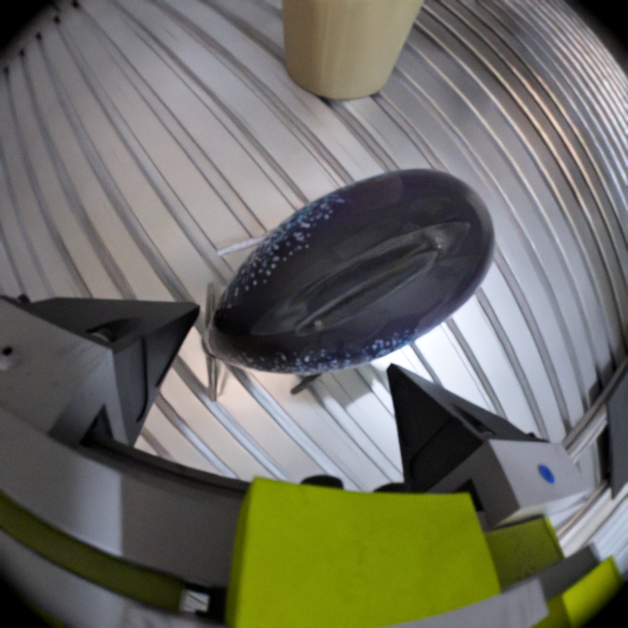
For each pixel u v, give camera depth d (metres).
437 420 0.079
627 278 0.180
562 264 0.180
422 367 0.187
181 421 0.180
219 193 0.169
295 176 0.159
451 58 0.156
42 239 0.151
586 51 0.149
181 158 0.153
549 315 0.177
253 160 0.156
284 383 0.171
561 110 0.161
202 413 0.170
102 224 0.154
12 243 0.149
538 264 0.175
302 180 0.159
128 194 0.153
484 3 0.143
